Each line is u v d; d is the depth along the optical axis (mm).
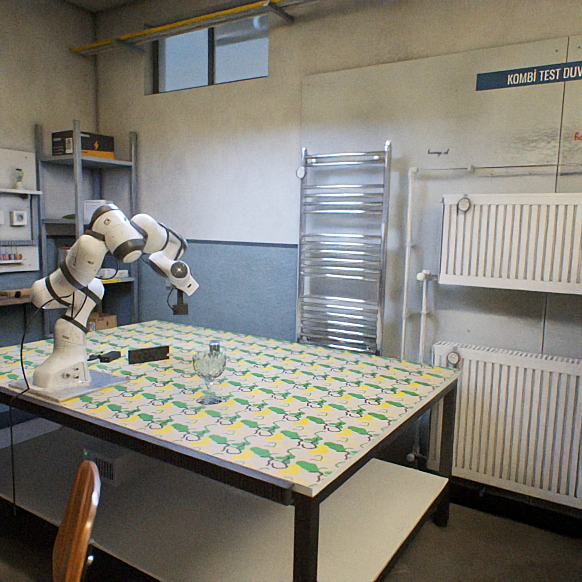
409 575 2047
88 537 827
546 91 2236
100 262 1798
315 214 2883
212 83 3307
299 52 2864
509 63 2302
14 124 3279
